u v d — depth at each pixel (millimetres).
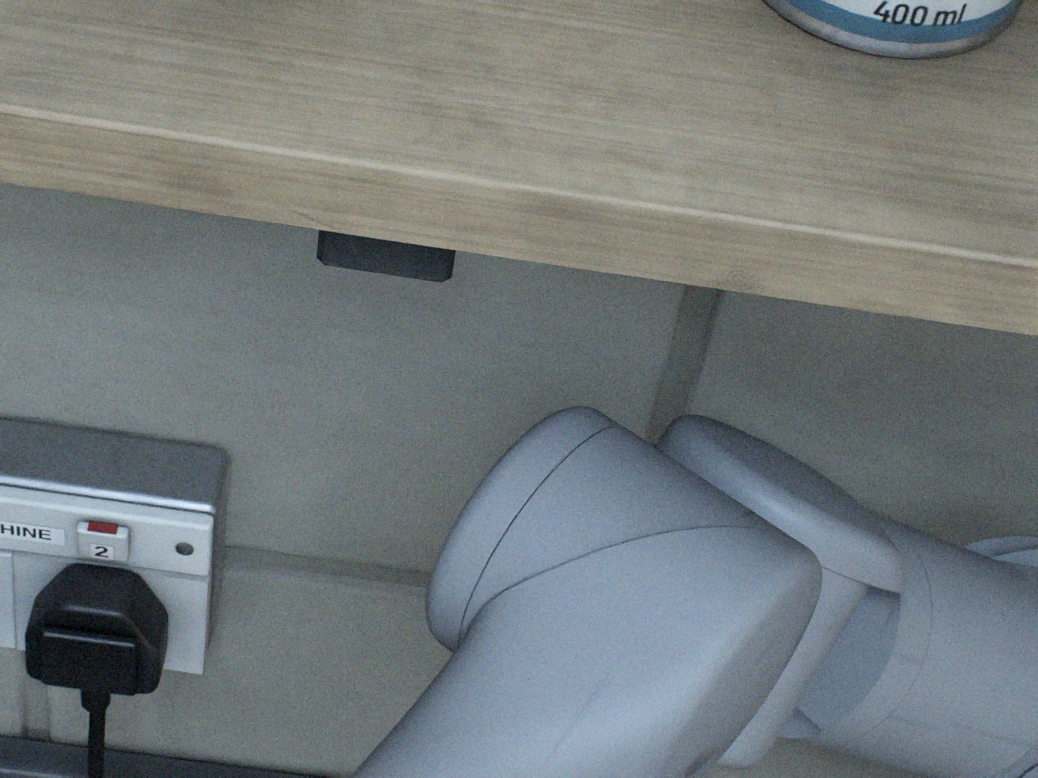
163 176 461
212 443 830
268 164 456
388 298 770
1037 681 634
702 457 561
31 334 795
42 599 821
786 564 494
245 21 478
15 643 858
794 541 507
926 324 761
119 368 804
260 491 848
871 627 593
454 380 797
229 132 455
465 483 837
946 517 832
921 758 627
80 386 813
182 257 762
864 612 596
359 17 484
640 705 480
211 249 759
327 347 789
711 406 797
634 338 776
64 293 779
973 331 762
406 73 474
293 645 918
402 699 940
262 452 832
